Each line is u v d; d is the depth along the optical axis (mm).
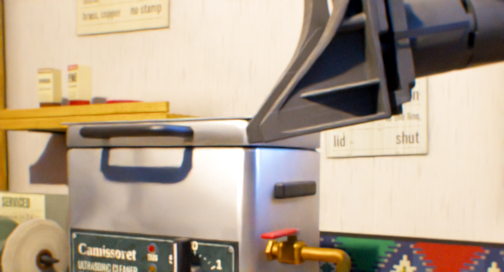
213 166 550
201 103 979
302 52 424
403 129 817
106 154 613
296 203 613
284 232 530
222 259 549
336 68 382
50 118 966
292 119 380
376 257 851
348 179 864
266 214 558
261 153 544
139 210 596
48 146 1159
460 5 400
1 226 782
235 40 940
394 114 402
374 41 367
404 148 818
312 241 652
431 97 799
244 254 542
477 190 778
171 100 1008
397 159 827
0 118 1025
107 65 1072
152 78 1025
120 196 607
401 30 379
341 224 873
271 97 420
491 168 768
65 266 785
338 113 385
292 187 580
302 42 426
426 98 799
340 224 874
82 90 987
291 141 597
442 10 396
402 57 380
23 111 995
